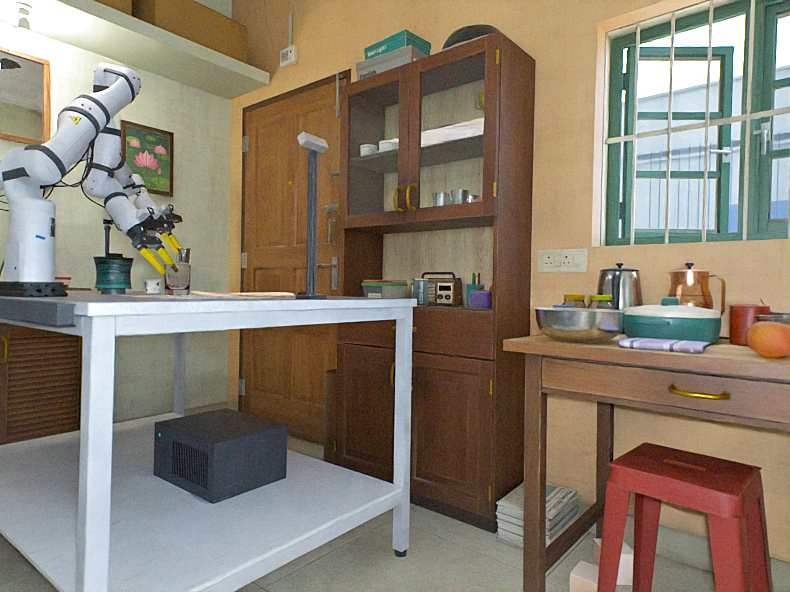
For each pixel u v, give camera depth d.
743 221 1.695
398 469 1.695
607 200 2.030
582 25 1.941
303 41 2.976
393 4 2.540
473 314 1.873
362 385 2.230
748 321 1.341
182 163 3.197
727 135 2.007
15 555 1.696
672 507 1.735
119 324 0.984
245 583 1.216
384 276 2.538
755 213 1.728
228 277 3.452
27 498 1.574
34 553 1.260
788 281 1.544
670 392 1.158
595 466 1.895
